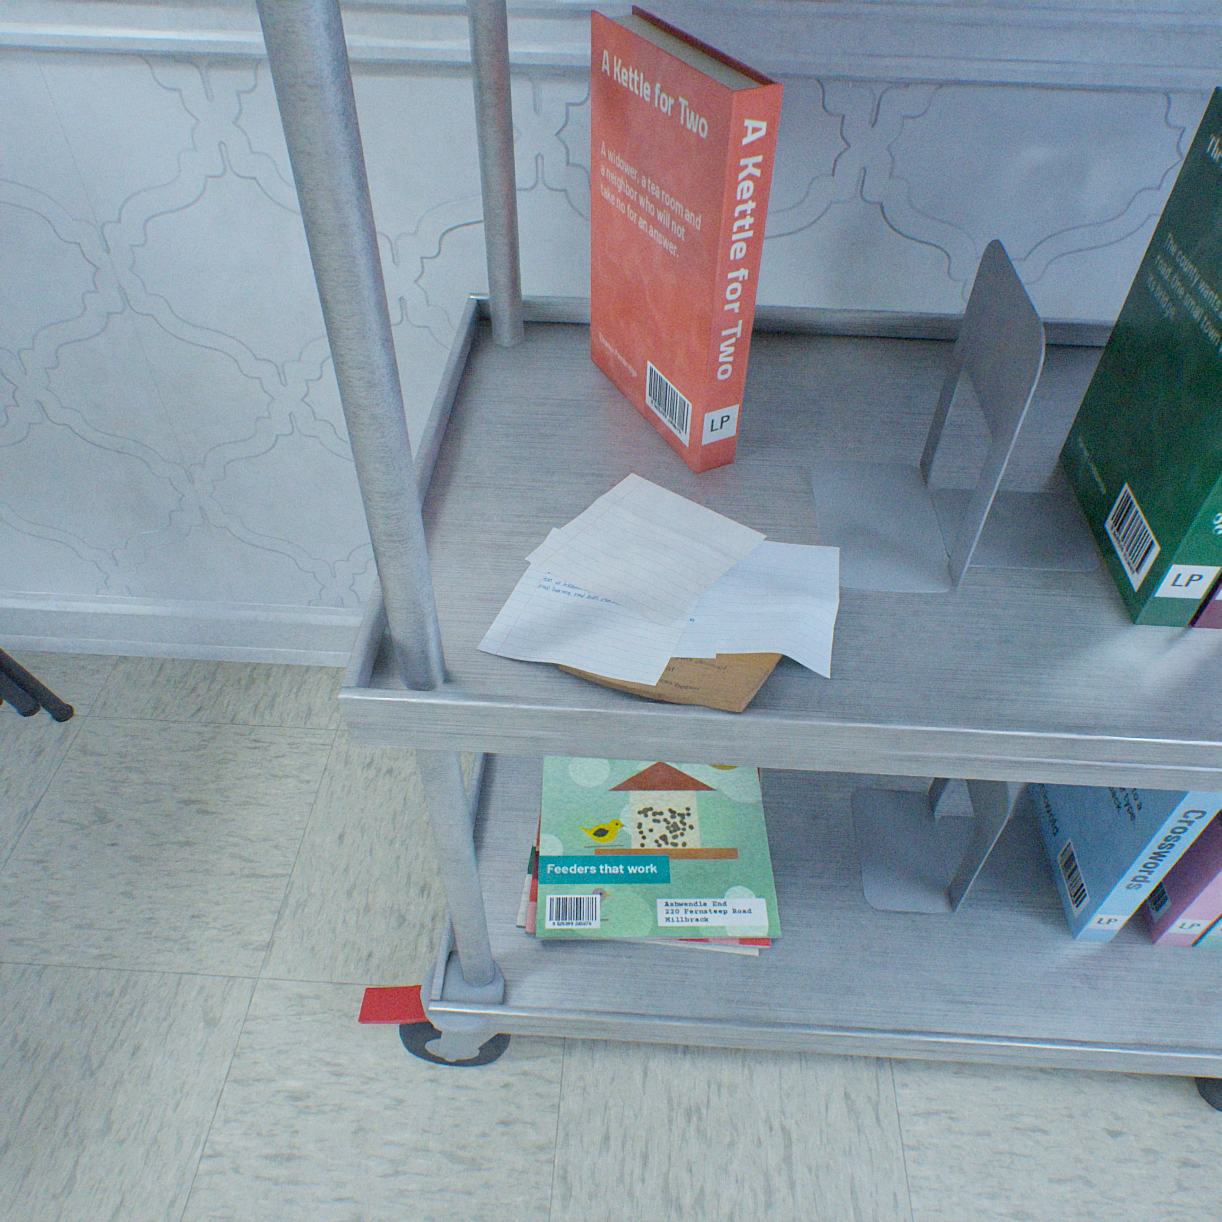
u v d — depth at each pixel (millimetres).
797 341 770
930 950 815
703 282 561
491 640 537
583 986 788
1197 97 727
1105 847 777
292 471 1028
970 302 567
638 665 514
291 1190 821
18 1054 895
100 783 1104
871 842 885
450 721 491
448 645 534
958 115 745
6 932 977
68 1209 809
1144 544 547
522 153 783
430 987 773
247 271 869
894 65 713
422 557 452
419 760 563
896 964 806
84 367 950
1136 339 568
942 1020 774
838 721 477
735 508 622
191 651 1229
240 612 1183
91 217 841
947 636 546
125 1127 853
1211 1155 853
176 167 806
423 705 482
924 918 835
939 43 707
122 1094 872
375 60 731
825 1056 906
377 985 946
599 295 694
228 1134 851
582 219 818
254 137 785
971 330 563
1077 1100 883
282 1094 875
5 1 721
